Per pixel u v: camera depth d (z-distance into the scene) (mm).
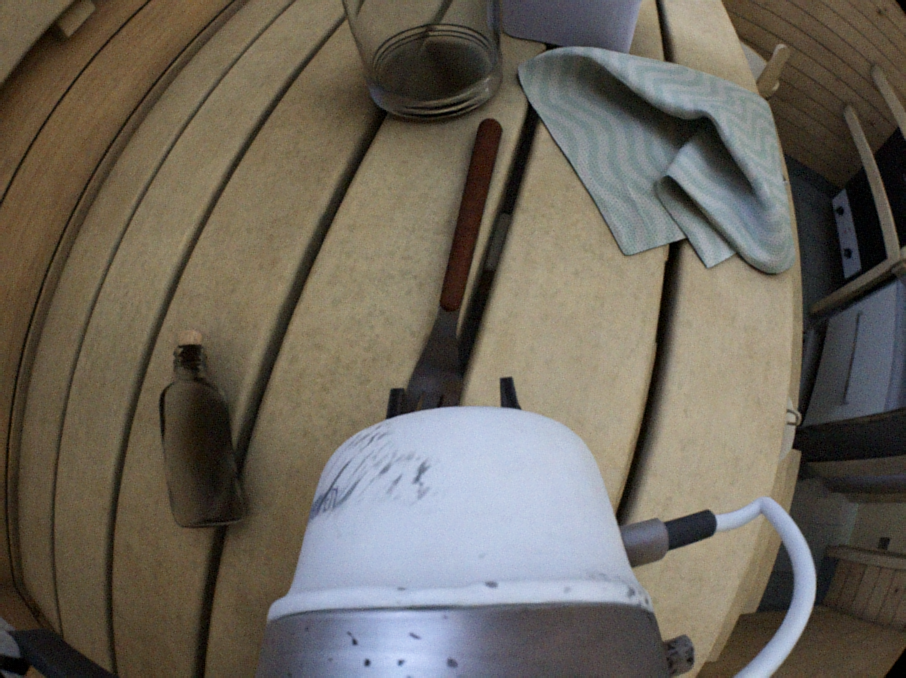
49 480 199
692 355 179
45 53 137
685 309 185
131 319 222
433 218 213
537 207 208
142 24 230
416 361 193
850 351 716
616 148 212
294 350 202
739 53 237
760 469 157
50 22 107
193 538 179
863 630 344
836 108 791
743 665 444
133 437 199
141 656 154
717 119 166
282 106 256
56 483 198
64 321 235
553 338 189
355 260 211
